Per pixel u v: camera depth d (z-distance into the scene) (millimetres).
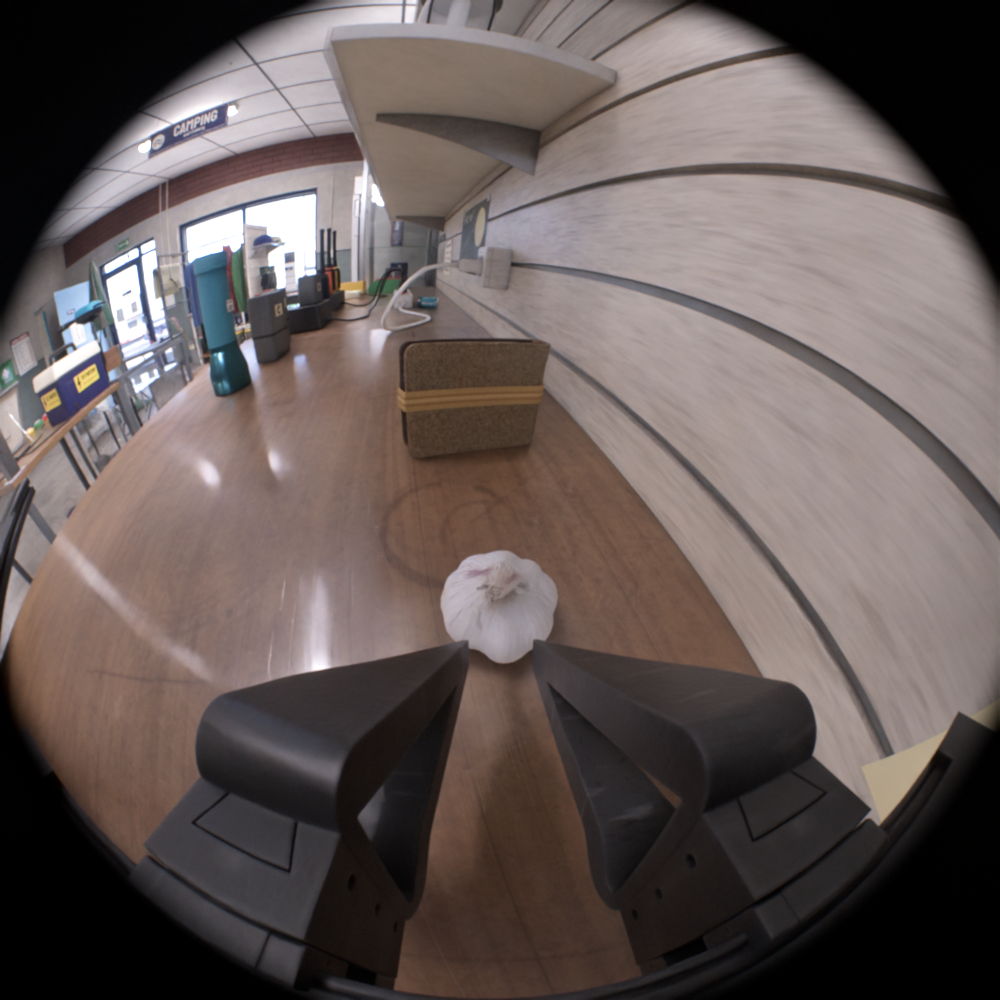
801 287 86
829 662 91
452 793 89
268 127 1188
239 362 307
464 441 250
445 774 95
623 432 252
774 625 128
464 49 77
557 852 72
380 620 142
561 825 82
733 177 87
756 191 80
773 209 78
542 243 322
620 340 233
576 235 252
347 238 3111
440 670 58
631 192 165
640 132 124
